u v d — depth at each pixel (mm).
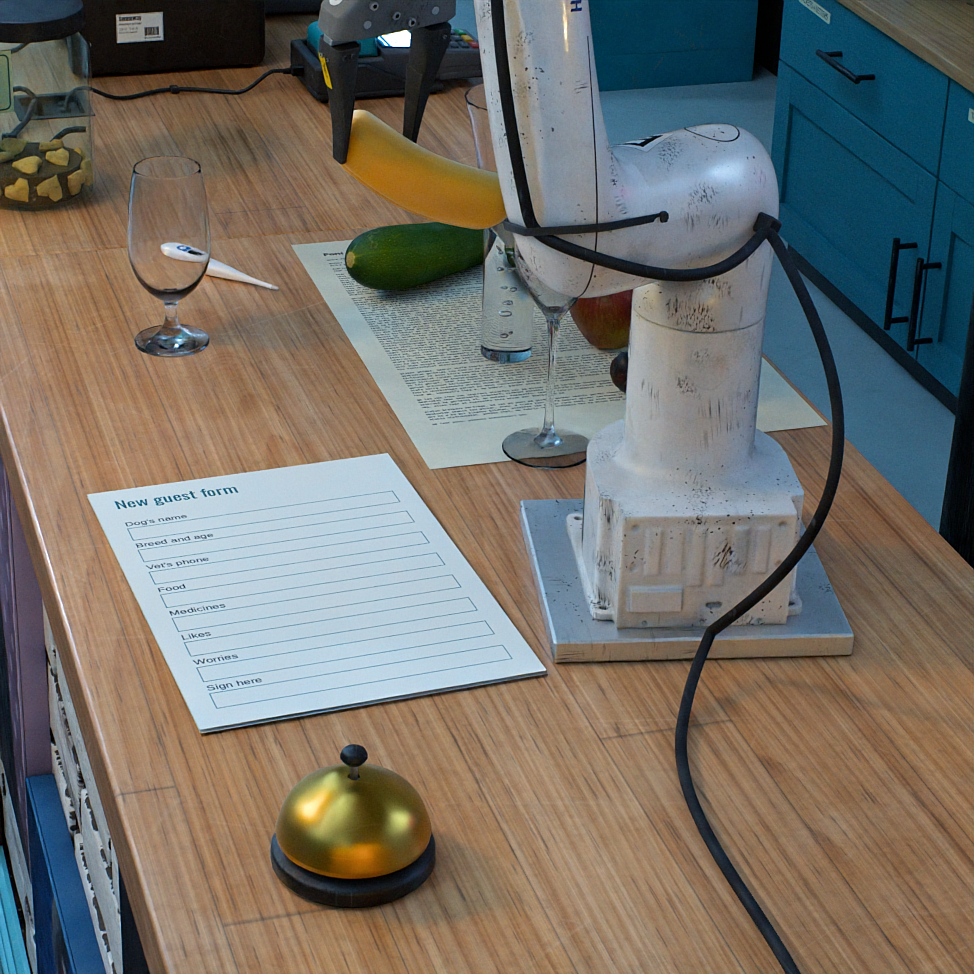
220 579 1531
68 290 1942
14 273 1970
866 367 4151
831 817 1326
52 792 1998
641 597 1454
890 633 1502
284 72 2386
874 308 4121
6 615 2024
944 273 3865
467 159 2238
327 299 1938
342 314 1913
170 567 1543
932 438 3914
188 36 2421
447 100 2386
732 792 1345
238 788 1336
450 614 1500
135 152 2230
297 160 2223
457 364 1835
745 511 1444
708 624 1472
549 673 1450
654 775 1358
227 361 1831
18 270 1976
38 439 1706
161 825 1303
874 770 1368
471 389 1797
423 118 2336
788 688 1442
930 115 3854
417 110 1691
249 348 1853
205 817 1311
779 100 4407
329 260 2011
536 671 1444
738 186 1393
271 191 2151
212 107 2348
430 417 1753
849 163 4173
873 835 1313
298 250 2028
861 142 4102
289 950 1212
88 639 1470
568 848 1295
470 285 1972
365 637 1473
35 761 2024
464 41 2428
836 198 4238
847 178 4187
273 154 2236
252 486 1644
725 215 1389
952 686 1449
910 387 4084
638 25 5385
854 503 1654
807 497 1660
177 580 1528
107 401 1764
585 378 1819
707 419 1453
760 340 1455
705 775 1359
